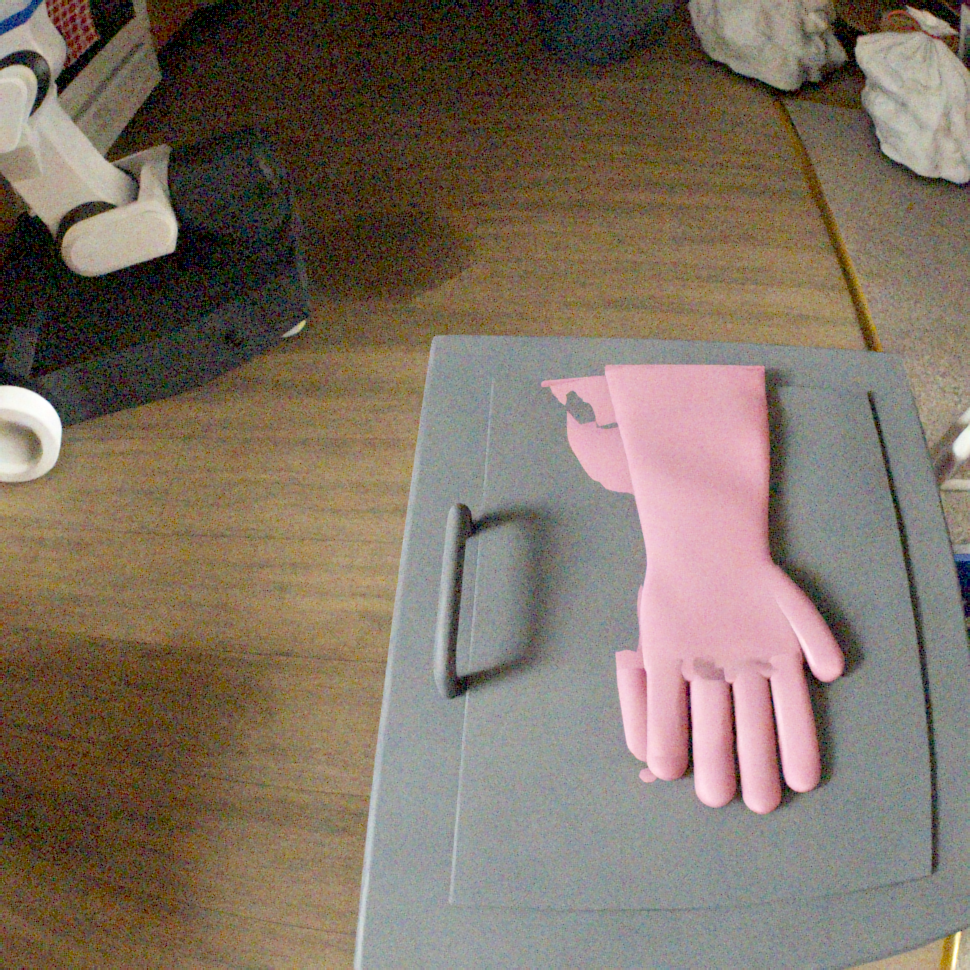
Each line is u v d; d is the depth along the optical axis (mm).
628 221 1513
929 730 402
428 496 515
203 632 1093
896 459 506
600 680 436
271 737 1004
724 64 1892
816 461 505
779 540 475
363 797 955
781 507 488
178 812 948
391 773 419
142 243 1168
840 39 2043
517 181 1605
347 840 925
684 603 447
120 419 1325
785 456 509
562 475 512
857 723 407
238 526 1187
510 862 385
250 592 1124
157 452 1277
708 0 1712
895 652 427
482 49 1975
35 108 931
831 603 449
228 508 1206
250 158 1157
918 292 1378
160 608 1117
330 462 1240
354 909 875
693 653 429
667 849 381
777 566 453
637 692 427
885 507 482
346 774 973
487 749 419
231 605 1114
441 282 1443
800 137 1679
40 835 920
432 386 565
